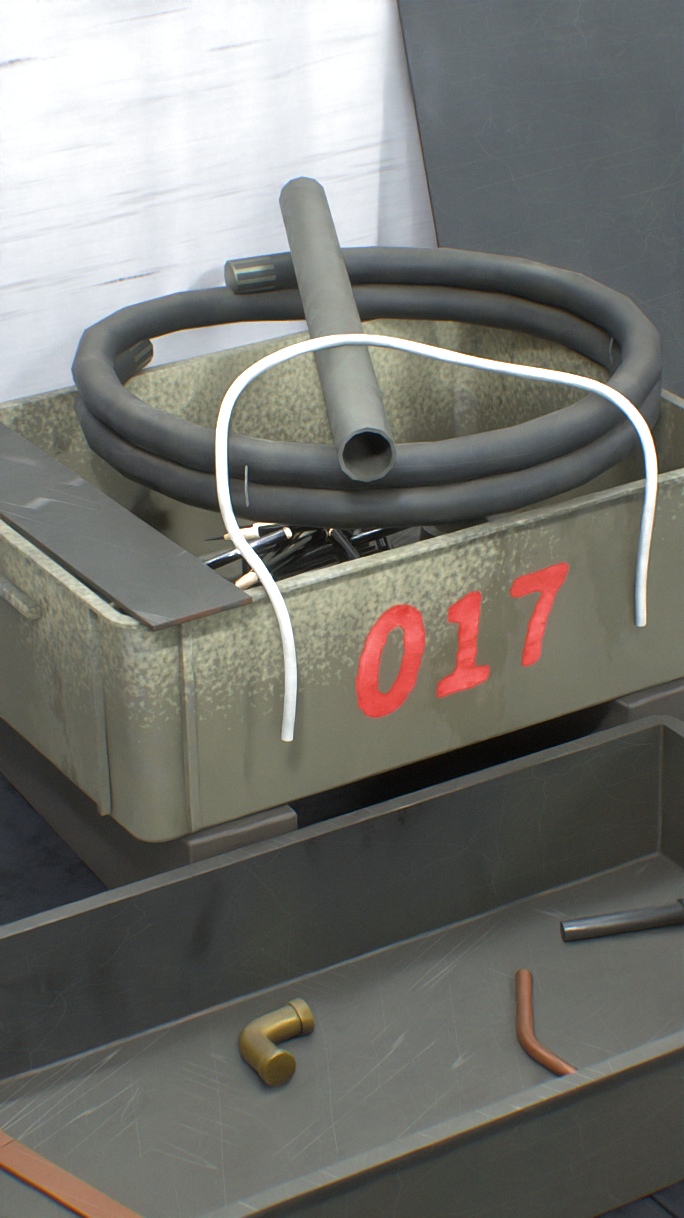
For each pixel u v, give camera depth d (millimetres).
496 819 2316
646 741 2369
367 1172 1870
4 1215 2023
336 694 2249
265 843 2219
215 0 2669
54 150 2640
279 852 2216
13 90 2599
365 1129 2100
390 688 2274
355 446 2232
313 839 2228
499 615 2303
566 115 2852
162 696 2165
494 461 2245
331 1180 1857
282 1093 2140
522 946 2303
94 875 2417
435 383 2707
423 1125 2103
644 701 2406
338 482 2231
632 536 2344
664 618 2395
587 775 2350
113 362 2442
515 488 2262
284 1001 2244
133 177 2691
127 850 2337
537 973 2270
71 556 2215
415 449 2232
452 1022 2214
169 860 2262
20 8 2574
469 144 2803
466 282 2604
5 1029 2143
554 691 2363
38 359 2708
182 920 2191
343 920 2272
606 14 2864
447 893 2318
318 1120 2110
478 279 2597
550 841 2355
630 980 2259
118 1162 2072
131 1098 2138
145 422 2297
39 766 2475
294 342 2613
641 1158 2015
